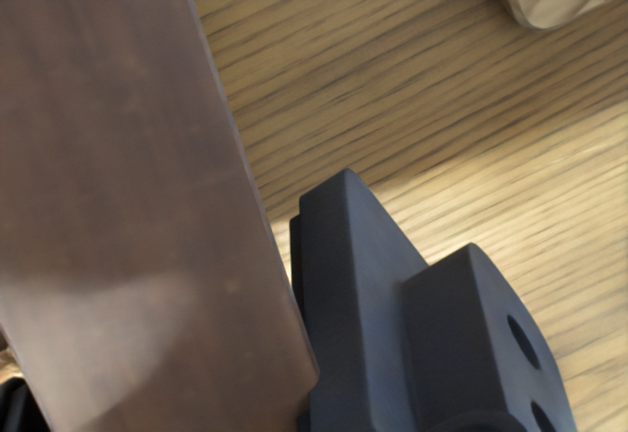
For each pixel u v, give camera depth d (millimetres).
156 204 92
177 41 87
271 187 489
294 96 473
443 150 498
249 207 94
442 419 105
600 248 538
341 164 491
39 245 92
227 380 101
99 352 97
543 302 544
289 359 101
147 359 98
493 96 492
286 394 103
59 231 92
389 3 465
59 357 97
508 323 122
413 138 493
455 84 486
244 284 97
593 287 547
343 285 112
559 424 114
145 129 90
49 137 88
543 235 528
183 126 90
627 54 497
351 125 484
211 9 450
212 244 95
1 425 133
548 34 485
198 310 97
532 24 461
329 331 108
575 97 501
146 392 100
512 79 491
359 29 467
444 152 499
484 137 500
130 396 100
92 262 93
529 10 458
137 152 90
